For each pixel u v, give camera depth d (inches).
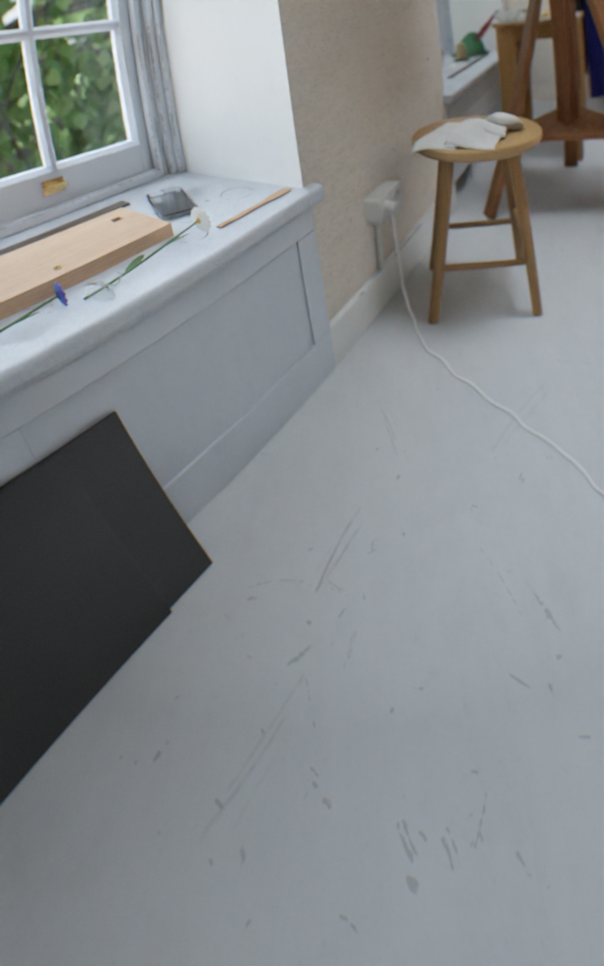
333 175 38.49
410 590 14.93
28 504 12.71
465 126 39.80
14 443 13.69
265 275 29.52
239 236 27.14
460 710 9.01
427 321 40.30
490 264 38.83
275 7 33.80
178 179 39.56
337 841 5.48
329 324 35.85
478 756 7.37
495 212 59.57
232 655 12.00
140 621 12.79
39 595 10.80
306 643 12.59
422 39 58.14
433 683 10.23
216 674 11.09
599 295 37.87
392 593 14.90
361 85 43.63
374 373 34.04
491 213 59.57
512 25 78.16
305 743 8.40
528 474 21.00
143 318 20.83
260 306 28.75
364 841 5.44
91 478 15.47
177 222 29.92
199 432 22.62
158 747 8.06
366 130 43.91
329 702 9.90
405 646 12.04
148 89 40.32
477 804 6.02
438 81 62.38
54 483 14.02
